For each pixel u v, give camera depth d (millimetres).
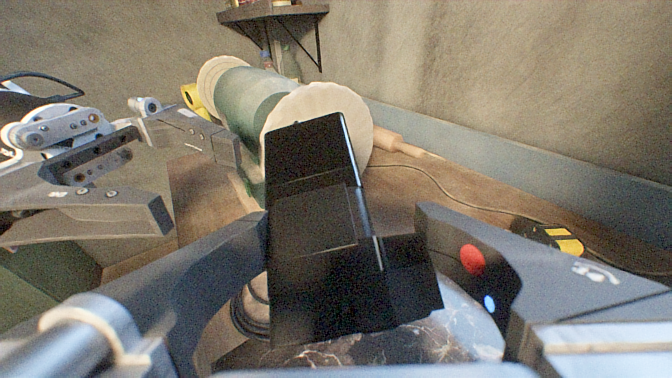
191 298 78
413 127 668
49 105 149
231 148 180
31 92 1016
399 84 678
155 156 1384
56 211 133
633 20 316
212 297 89
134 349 50
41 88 1026
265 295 338
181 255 86
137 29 1101
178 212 505
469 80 517
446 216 103
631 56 329
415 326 291
